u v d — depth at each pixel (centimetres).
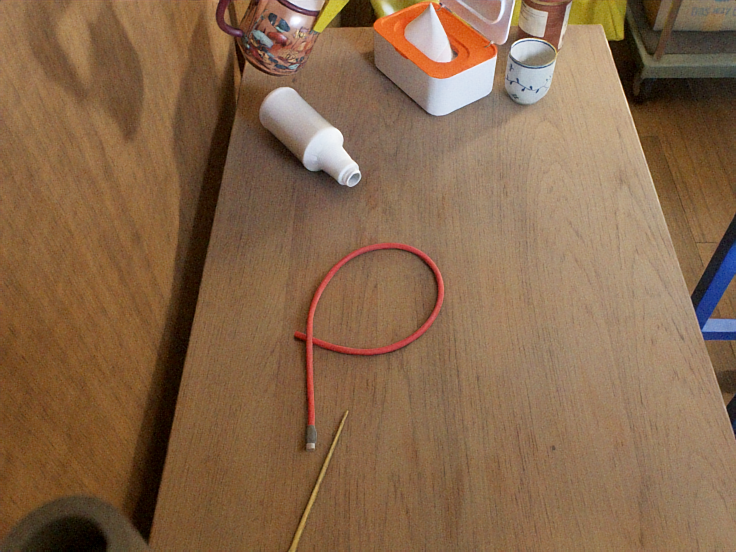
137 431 81.5
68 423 64.0
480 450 78.9
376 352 86.3
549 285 92.7
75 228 65.5
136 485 81.1
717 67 215.9
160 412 89.7
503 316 89.9
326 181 105.4
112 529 24.1
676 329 88.1
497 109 114.6
